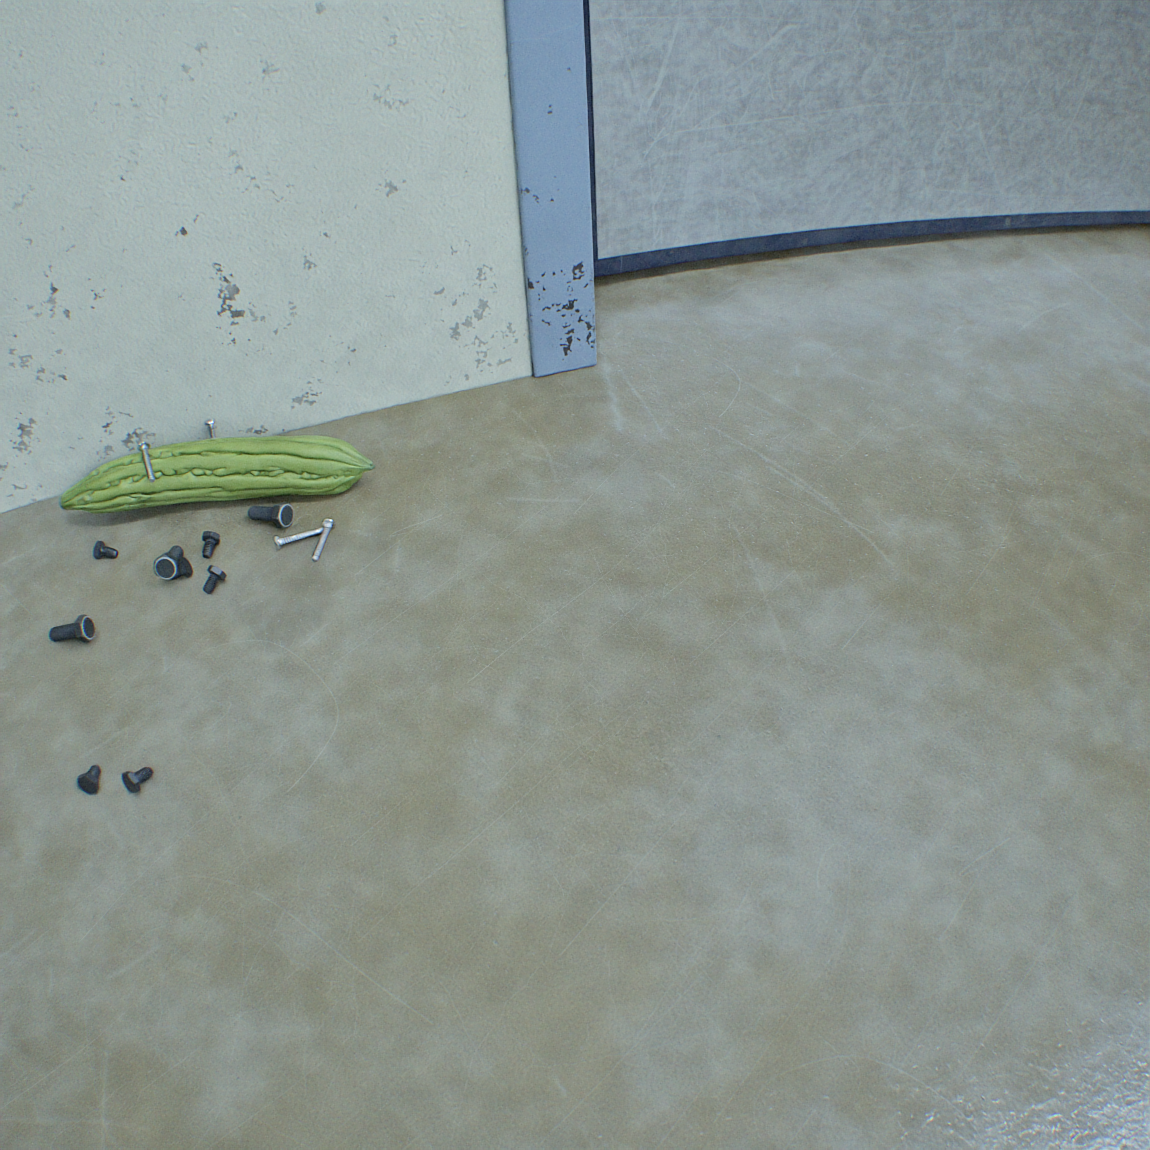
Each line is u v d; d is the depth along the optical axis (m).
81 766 0.406
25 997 0.321
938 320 0.651
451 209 0.511
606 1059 0.314
